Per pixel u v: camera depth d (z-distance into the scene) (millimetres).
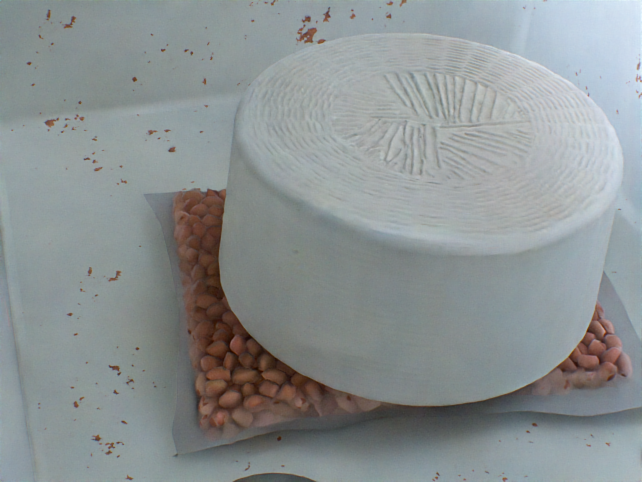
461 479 586
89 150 803
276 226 550
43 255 709
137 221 742
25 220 736
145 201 759
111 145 810
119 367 636
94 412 607
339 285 540
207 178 784
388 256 521
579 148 585
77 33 797
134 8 799
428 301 533
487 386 572
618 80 779
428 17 876
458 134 585
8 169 780
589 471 594
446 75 631
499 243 519
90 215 744
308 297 554
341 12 851
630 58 760
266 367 603
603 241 579
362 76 624
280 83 610
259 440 599
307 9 841
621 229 766
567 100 621
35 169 781
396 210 529
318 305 553
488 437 610
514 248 522
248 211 569
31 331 654
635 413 629
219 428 577
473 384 568
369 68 630
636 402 636
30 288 683
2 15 771
